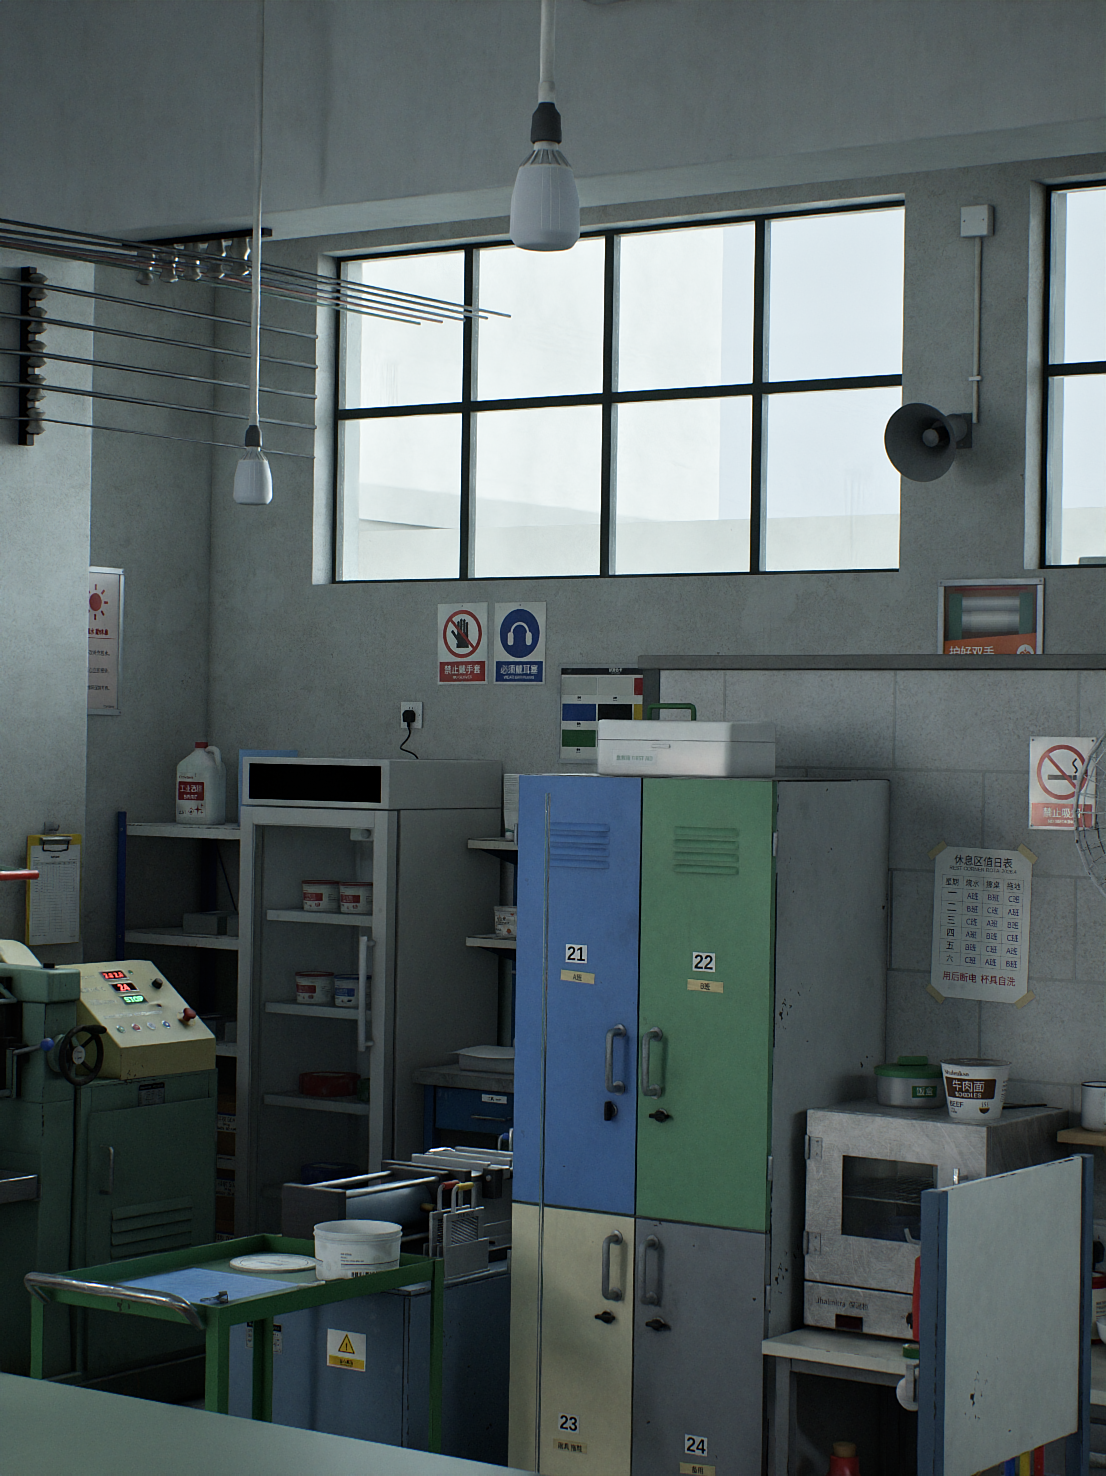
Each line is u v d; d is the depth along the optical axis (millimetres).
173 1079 8302
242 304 10188
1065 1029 5806
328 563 10068
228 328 10223
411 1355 6050
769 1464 5673
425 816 9174
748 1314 5674
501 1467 4257
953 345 8646
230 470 10211
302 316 10037
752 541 9142
